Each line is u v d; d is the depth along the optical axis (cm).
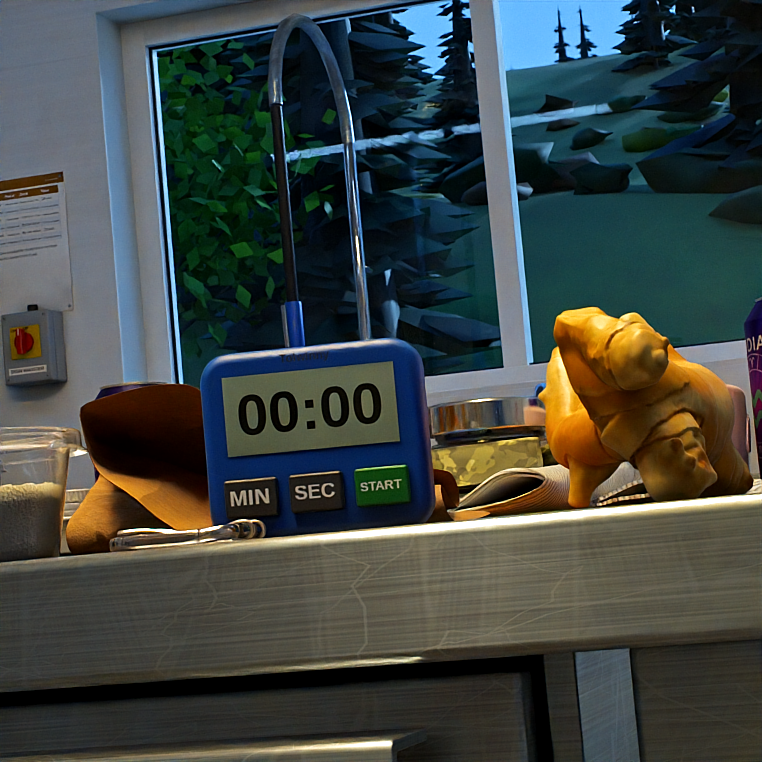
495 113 408.9
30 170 426.7
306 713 60.4
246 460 67.3
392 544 57.6
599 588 55.7
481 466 91.4
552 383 78.8
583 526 55.9
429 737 59.2
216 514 67.3
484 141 409.3
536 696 106.3
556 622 56.0
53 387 422.2
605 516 55.8
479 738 58.7
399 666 111.6
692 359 393.4
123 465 76.3
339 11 420.2
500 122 408.5
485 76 410.0
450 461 91.9
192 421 76.4
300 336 354.4
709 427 65.6
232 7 427.7
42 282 423.8
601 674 63.2
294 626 58.3
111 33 430.9
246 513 66.9
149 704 62.0
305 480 66.7
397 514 66.4
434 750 59.1
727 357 391.4
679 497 63.3
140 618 59.8
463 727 58.9
